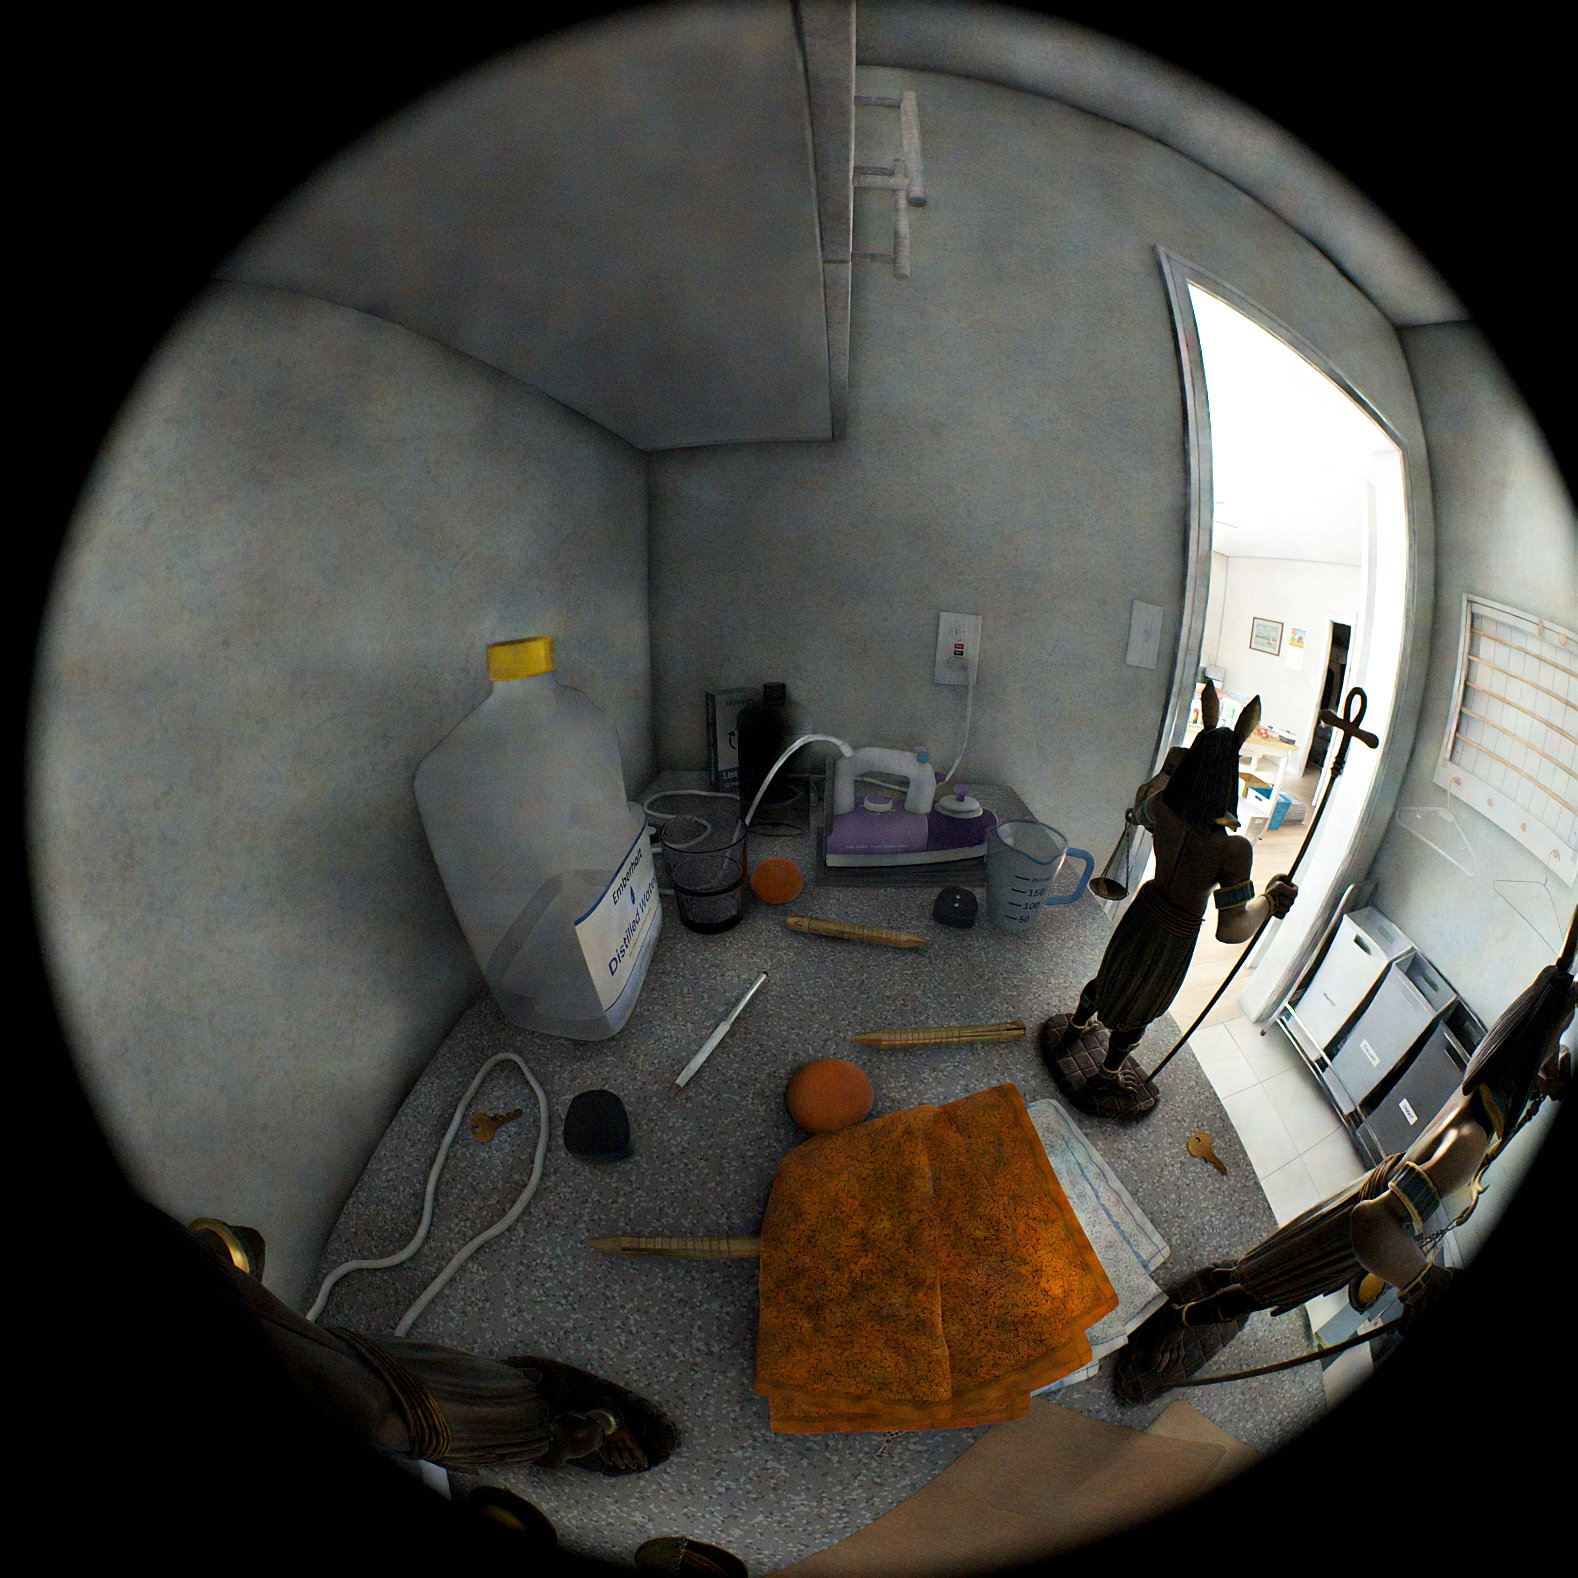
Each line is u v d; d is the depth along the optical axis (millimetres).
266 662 121
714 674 738
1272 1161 613
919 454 589
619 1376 80
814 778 771
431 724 278
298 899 150
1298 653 3698
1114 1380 61
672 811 643
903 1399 68
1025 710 740
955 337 497
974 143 245
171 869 58
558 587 436
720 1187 201
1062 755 768
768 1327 110
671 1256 150
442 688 286
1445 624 446
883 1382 78
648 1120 237
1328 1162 490
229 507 63
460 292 115
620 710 636
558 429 356
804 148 68
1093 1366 74
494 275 114
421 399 172
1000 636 695
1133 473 562
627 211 99
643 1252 147
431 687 273
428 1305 71
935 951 404
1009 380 522
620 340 248
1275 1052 963
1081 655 697
